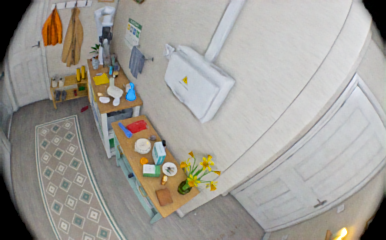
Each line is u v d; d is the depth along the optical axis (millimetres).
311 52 360
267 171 1394
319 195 996
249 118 604
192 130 893
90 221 950
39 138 1160
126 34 1324
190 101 675
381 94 436
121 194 1327
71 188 1070
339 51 282
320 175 984
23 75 983
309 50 363
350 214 529
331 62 317
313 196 1041
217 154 790
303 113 435
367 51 458
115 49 1689
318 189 1003
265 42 469
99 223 985
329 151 909
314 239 702
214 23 597
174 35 807
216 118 736
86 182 1214
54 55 1266
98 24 1053
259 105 558
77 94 1805
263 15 434
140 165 938
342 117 785
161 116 1122
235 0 460
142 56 1008
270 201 1437
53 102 1477
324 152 946
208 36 643
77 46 1386
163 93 1029
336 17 240
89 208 1040
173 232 1243
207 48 667
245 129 630
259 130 582
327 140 920
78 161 1320
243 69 568
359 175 658
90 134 1645
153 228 1201
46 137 1239
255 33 484
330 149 900
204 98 609
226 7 528
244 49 539
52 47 1164
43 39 919
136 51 1044
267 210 1493
